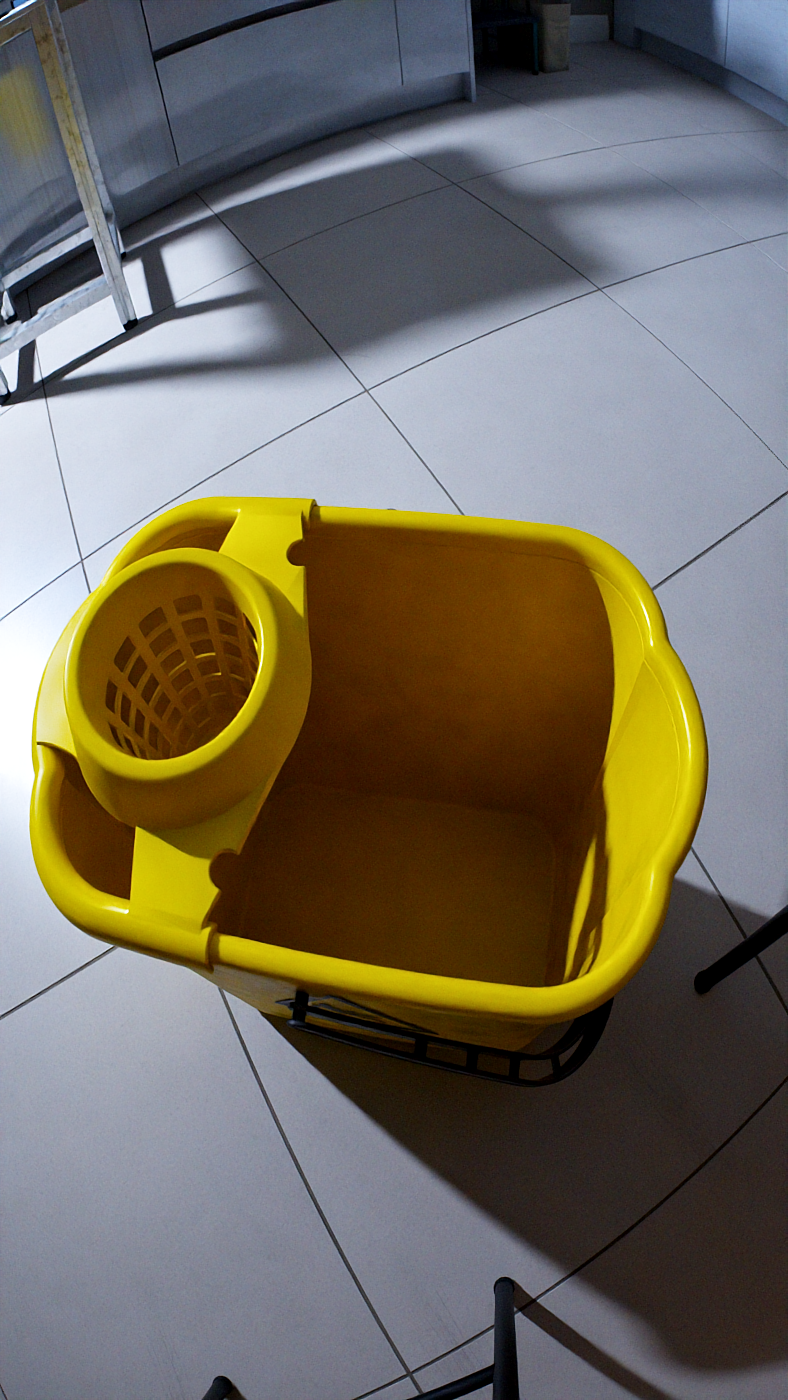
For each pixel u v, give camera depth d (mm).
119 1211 717
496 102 2025
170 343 1461
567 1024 784
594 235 1516
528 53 2204
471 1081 768
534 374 1276
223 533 611
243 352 1401
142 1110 778
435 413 1247
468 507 1138
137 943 439
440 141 1856
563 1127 730
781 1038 730
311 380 1328
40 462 1339
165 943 435
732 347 1291
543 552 560
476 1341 621
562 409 1226
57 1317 641
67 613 1138
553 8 1969
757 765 894
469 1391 419
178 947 433
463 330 1356
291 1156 746
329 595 649
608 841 615
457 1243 681
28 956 878
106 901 451
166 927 438
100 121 1488
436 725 776
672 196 1625
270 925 859
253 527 579
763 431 1172
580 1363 589
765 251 1486
